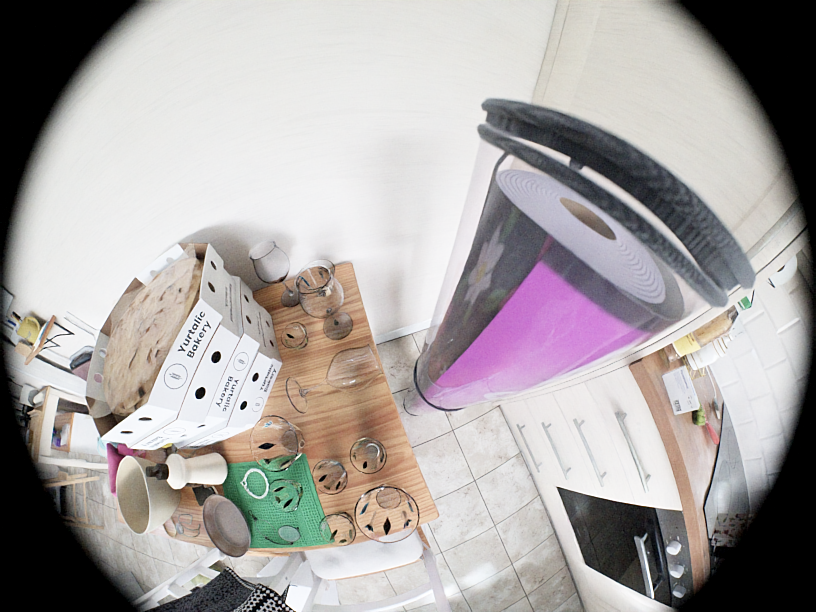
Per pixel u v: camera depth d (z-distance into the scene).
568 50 0.137
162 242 0.257
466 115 0.330
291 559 0.245
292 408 0.343
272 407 0.338
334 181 0.383
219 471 0.211
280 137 0.255
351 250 0.575
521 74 0.241
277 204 0.366
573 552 0.333
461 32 0.161
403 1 0.101
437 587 0.193
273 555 0.260
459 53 0.201
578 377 0.449
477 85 0.267
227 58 0.092
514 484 0.747
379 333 1.133
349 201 0.441
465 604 0.315
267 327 0.406
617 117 0.158
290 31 0.103
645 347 0.249
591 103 0.186
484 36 0.167
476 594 0.354
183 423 0.143
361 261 0.629
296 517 0.215
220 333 0.218
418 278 0.826
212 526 0.145
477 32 0.160
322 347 0.427
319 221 0.453
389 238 0.593
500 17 0.124
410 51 0.190
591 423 0.398
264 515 0.202
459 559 0.509
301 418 0.334
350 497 0.257
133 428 0.083
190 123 0.139
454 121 0.340
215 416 0.201
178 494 0.152
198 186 0.235
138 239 0.206
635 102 0.108
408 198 0.495
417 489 0.275
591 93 0.171
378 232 0.558
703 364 0.167
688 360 0.213
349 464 0.295
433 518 0.240
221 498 0.191
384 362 1.150
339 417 0.345
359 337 0.448
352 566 0.269
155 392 0.108
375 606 0.156
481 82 0.261
